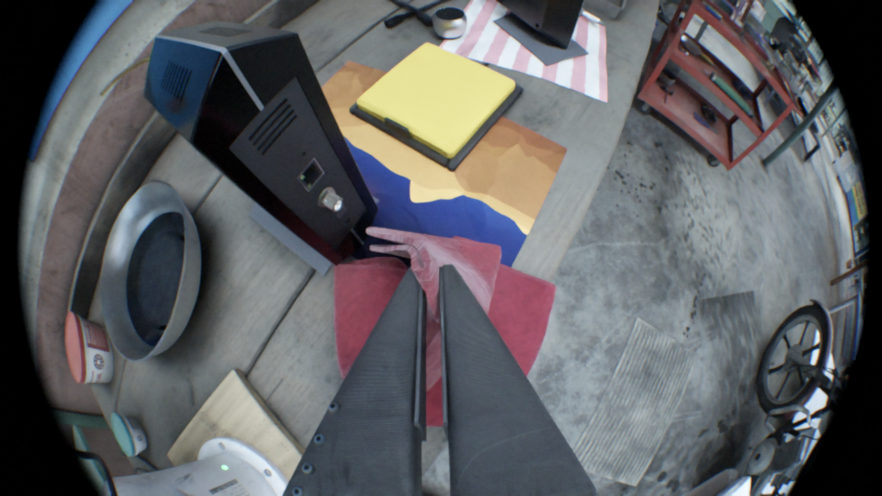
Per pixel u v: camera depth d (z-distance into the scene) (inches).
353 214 9.17
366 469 2.12
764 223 47.12
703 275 44.01
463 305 3.61
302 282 10.96
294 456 8.53
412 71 12.74
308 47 14.90
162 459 8.10
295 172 5.87
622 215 47.30
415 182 12.02
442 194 11.86
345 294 10.13
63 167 5.64
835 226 47.69
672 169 50.26
